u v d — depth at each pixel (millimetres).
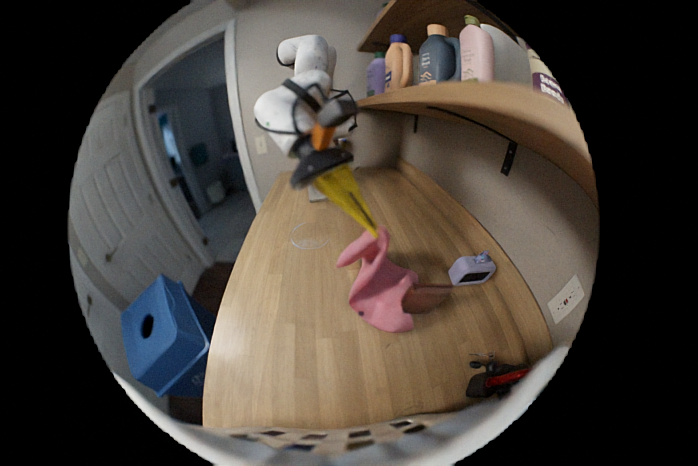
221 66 1186
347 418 140
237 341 244
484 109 82
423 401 143
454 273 320
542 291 139
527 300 176
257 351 235
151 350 225
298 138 204
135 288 538
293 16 336
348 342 259
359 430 104
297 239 487
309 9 310
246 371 198
